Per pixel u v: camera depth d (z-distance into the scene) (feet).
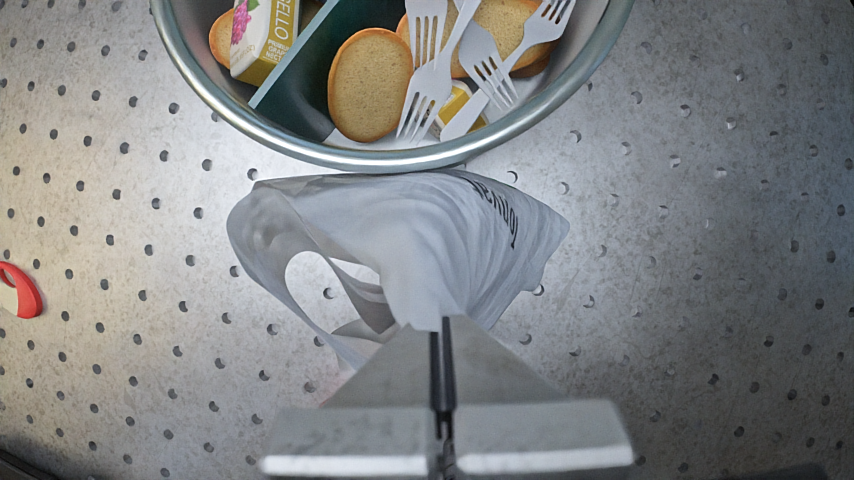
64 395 1.518
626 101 1.301
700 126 1.291
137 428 1.504
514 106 1.323
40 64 1.421
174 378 1.476
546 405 0.217
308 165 1.384
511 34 1.069
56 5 1.399
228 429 1.477
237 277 1.429
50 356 1.509
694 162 1.301
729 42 1.261
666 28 1.273
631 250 1.337
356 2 0.914
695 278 1.348
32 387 1.528
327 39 0.928
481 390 0.250
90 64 1.407
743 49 1.259
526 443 0.199
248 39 0.885
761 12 1.243
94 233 1.455
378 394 0.252
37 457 1.556
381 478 0.198
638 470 1.391
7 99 1.442
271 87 0.876
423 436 0.207
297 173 1.388
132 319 1.469
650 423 1.376
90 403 1.512
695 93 1.283
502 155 1.341
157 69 1.392
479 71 1.086
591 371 1.375
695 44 1.270
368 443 0.205
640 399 1.372
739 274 1.318
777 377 1.334
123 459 1.521
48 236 1.470
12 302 1.474
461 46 0.965
